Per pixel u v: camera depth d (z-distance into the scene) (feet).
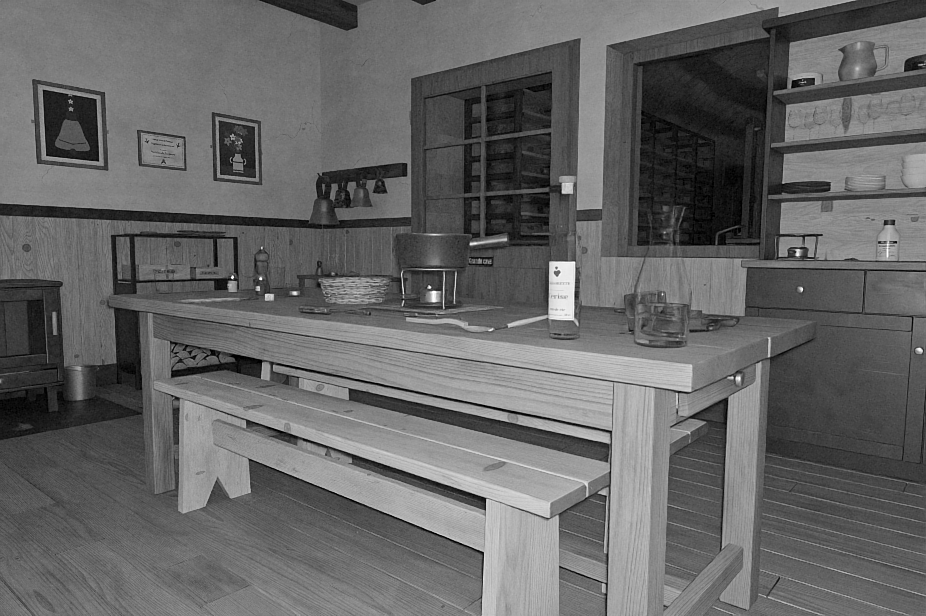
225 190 16.011
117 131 13.984
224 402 6.436
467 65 14.495
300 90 17.506
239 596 5.526
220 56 15.683
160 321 7.482
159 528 6.891
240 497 7.750
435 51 15.143
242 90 16.189
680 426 5.643
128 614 5.238
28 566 6.022
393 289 16.621
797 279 9.041
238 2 15.953
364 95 16.844
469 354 4.074
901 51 9.289
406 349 4.447
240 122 16.175
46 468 8.720
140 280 13.570
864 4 8.757
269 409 6.135
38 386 11.485
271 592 5.593
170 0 14.674
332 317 5.268
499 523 4.288
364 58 16.749
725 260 11.145
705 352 3.535
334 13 16.221
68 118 13.217
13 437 10.136
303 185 17.781
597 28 12.416
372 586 5.710
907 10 8.847
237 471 7.752
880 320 8.430
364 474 5.699
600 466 4.563
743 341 4.001
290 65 17.214
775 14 10.675
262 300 7.041
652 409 3.547
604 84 12.399
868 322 8.519
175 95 14.902
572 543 5.397
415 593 5.598
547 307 6.410
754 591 5.426
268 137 16.844
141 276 13.593
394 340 4.517
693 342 3.937
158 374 7.714
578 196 12.930
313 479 6.208
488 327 4.645
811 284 8.930
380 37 16.311
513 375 4.204
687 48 12.022
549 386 4.027
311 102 17.806
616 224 13.124
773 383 9.361
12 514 7.212
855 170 9.757
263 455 6.774
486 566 4.365
